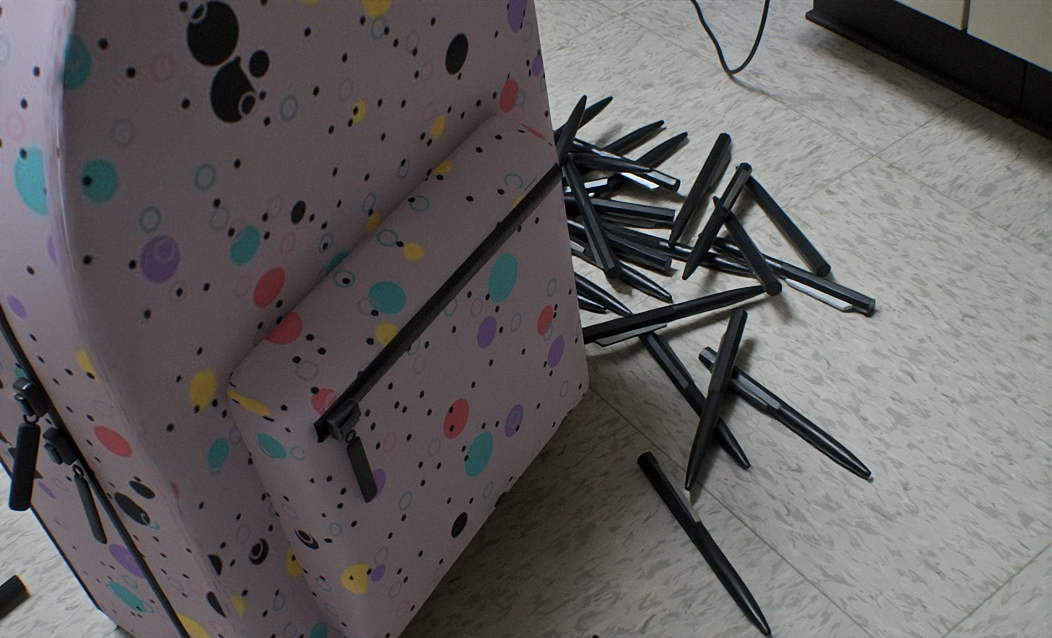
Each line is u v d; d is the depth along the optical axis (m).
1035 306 0.786
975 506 0.684
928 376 0.757
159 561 0.553
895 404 0.745
